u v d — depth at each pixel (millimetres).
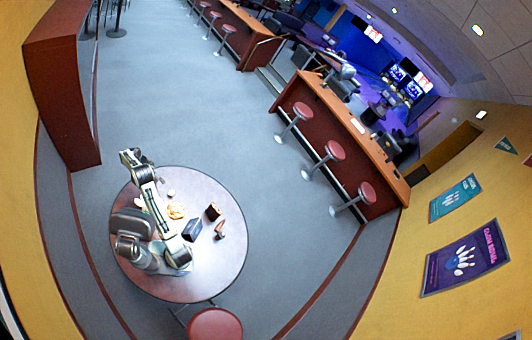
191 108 2704
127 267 517
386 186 2638
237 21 4069
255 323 1286
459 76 3804
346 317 1069
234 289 1470
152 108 2290
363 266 1739
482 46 1258
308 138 3467
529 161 577
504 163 937
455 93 4510
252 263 1761
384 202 2692
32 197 358
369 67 19247
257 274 1698
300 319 1386
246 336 1142
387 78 26151
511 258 319
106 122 1738
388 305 906
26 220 241
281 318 1428
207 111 2850
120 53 2477
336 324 1043
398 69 22235
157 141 2060
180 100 2675
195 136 2441
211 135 2605
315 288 1859
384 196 2681
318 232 2486
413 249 1341
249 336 1152
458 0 1045
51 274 251
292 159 3203
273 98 4148
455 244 904
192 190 955
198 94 2973
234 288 1477
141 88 2363
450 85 4485
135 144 1854
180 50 3486
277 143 3260
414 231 1602
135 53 2696
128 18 3207
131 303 854
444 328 364
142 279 524
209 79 3383
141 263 230
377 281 1297
